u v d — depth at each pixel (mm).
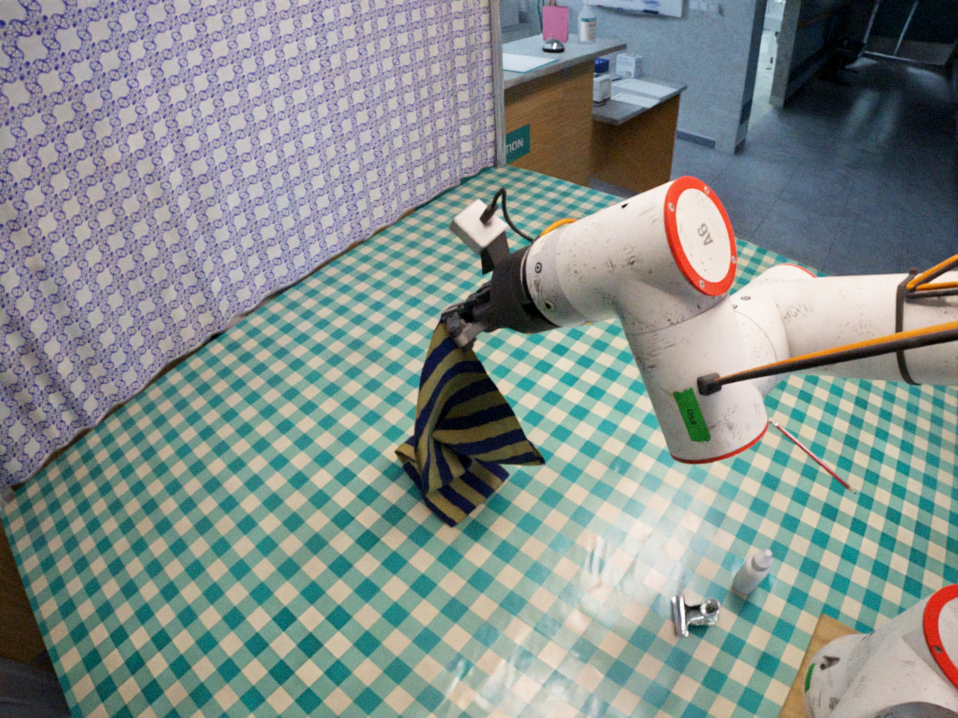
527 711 523
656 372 354
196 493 758
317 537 702
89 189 716
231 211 964
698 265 315
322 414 868
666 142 2912
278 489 762
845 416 785
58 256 703
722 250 334
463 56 1248
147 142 758
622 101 2377
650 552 658
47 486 764
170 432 851
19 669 989
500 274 449
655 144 2968
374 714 526
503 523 707
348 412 868
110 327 835
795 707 474
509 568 658
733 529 667
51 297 724
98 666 547
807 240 2797
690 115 3752
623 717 507
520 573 652
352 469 785
